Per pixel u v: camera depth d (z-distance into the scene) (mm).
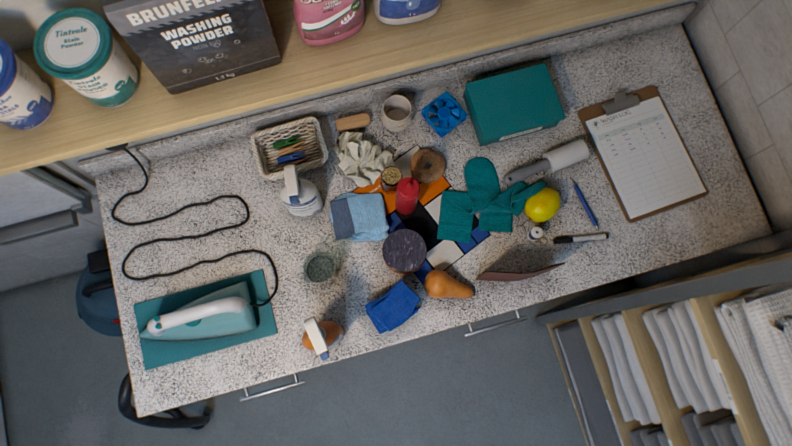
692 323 1275
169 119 933
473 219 1448
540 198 1390
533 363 2245
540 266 1423
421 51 959
